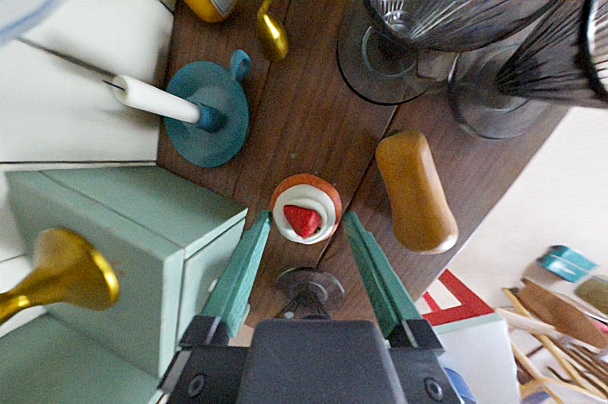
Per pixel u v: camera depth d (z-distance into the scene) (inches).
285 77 6.40
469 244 40.04
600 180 31.51
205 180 8.27
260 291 9.77
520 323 30.76
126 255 3.93
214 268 6.73
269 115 6.91
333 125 6.63
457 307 12.25
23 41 3.59
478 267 41.29
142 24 5.52
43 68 3.98
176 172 8.43
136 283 4.19
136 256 3.87
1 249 4.42
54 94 4.33
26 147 4.22
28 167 4.39
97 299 4.20
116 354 5.81
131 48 5.53
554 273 36.89
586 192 32.55
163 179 7.34
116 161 6.74
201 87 6.83
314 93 6.41
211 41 6.42
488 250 39.64
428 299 24.60
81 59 4.55
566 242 35.97
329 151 6.94
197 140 7.53
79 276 3.88
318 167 7.20
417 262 7.67
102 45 4.83
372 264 3.41
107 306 4.43
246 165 7.69
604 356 38.23
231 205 7.74
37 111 4.17
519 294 39.31
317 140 6.90
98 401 4.80
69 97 4.63
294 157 7.23
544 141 5.52
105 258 4.14
